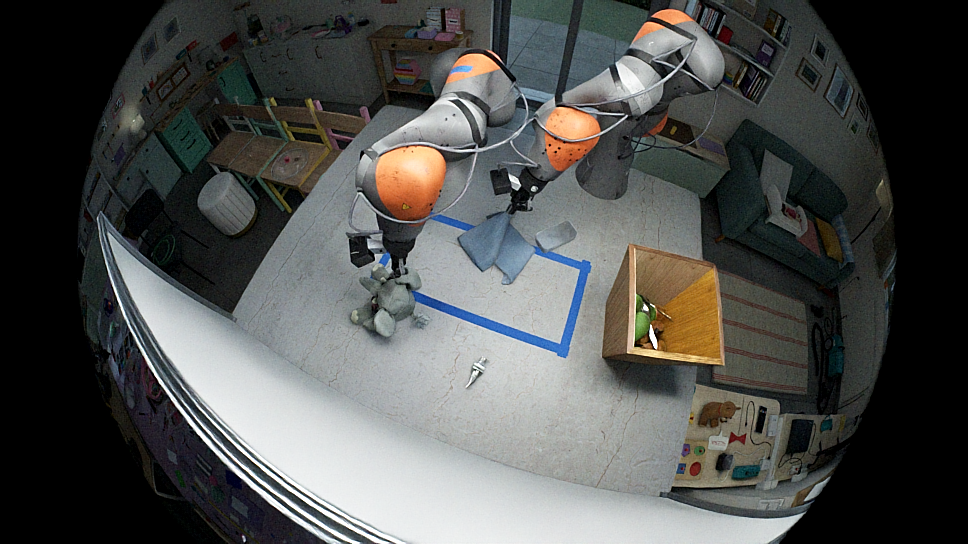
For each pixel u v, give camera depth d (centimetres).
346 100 277.5
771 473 84.9
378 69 240.8
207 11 172.7
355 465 31.1
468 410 82.6
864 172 115.9
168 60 158.7
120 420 56.3
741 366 160.3
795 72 119.4
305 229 110.9
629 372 88.0
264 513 62.3
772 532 13.8
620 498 59.7
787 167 164.7
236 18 223.9
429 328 94.2
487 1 187.8
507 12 201.4
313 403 52.1
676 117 215.2
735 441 100.5
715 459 97.7
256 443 21.2
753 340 169.1
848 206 161.7
